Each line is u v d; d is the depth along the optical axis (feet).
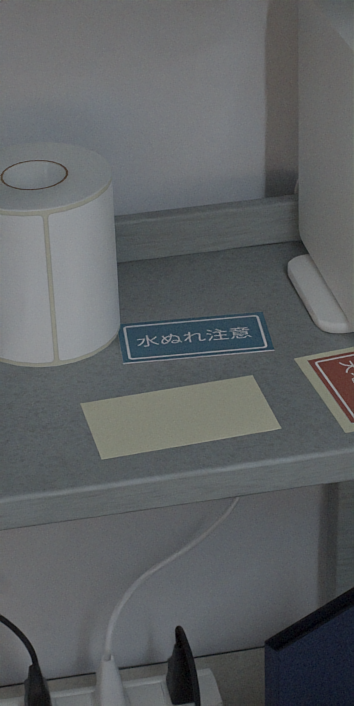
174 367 3.589
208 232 3.960
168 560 4.455
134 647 4.814
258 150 4.116
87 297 3.561
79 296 3.548
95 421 3.431
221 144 4.090
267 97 4.051
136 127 4.026
